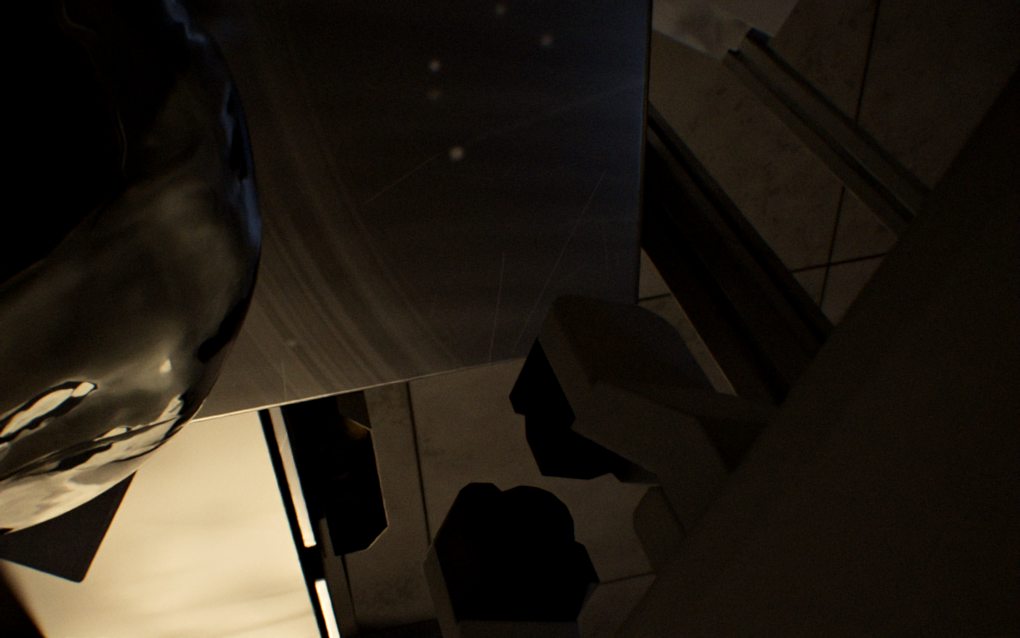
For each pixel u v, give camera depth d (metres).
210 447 0.443
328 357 0.284
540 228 0.269
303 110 0.236
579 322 0.120
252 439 0.445
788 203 1.445
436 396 1.559
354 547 0.629
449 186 0.256
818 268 1.536
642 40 0.240
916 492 0.060
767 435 0.073
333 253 0.262
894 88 1.351
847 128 0.933
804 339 0.426
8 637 0.494
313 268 0.264
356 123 0.240
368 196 0.254
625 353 0.119
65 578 0.467
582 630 2.043
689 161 0.565
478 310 0.283
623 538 1.874
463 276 0.275
